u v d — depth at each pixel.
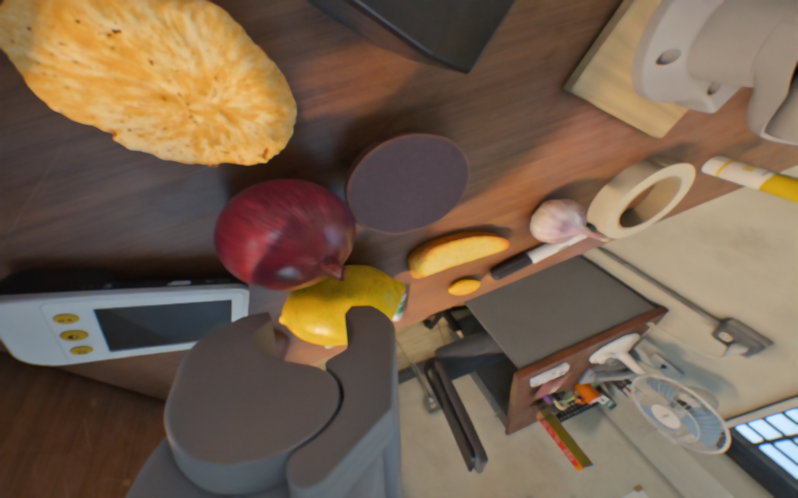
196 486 0.077
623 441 1.875
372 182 0.190
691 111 0.300
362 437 0.078
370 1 0.104
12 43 0.089
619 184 0.325
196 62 0.104
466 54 0.127
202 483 0.074
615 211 0.333
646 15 0.200
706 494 1.460
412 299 0.358
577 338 1.119
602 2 0.195
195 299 0.207
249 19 0.143
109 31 0.091
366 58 0.171
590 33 0.207
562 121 0.252
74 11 0.087
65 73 0.096
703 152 0.358
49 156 0.152
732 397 1.069
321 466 0.070
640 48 0.213
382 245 0.278
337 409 0.090
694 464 1.431
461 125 0.221
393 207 0.210
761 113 0.189
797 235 0.703
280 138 0.126
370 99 0.187
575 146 0.277
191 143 0.120
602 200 0.338
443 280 0.353
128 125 0.111
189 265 0.223
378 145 0.175
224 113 0.117
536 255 0.361
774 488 1.271
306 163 0.201
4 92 0.132
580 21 0.199
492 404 1.971
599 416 1.993
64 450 0.227
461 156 0.200
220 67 0.107
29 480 0.201
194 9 0.098
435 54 0.123
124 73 0.100
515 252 0.366
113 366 0.265
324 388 0.097
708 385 1.136
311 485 0.066
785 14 0.166
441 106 0.206
